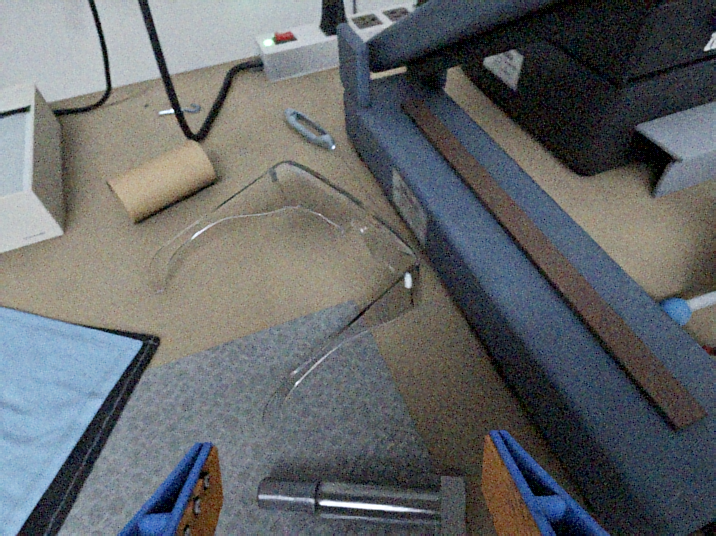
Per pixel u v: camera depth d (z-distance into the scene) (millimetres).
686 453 215
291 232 404
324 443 287
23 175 412
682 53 348
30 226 398
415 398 303
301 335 336
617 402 231
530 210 319
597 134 388
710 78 380
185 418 301
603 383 238
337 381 312
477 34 266
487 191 325
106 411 304
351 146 477
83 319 356
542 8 212
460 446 283
